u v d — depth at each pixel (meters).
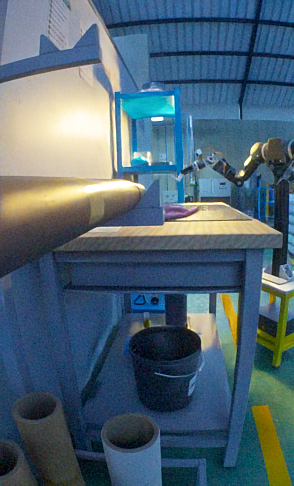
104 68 1.567
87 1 1.176
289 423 1.035
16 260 0.123
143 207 0.477
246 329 0.740
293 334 1.531
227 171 1.696
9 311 0.549
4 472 0.361
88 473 0.851
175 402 0.962
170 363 0.906
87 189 0.221
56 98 0.959
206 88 7.364
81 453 0.571
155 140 8.129
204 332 1.584
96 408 0.998
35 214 0.133
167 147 8.132
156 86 2.083
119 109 1.776
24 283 0.774
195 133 7.976
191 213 1.071
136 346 1.100
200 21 5.120
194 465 0.539
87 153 1.331
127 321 1.763
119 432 0.440
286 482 0.736
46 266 0.766
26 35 0.697
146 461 0.371
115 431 0.433
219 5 4.759
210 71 6.694
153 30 5.501
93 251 0.754
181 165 1.804
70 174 1.128
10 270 0.124
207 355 1.351
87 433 0.886
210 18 5.063
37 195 0.142
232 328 1.983
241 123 7.778
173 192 7.798
